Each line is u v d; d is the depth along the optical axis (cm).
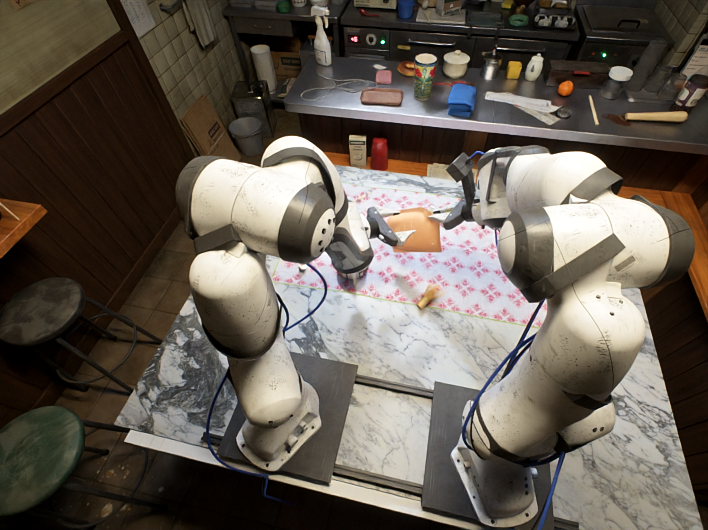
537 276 42.8
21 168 143.5
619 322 39.9
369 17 237.7
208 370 104.7
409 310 115.6
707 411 134.1
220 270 44.5
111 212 187.9
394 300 117.7
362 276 123.4
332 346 108.7
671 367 155.3
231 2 251.6
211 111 245.4
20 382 155.6
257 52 285.1
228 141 263.3
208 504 147.4
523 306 115.9
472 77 158.3
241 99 267.6
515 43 232.4
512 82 155.4
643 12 238.1
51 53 148.0
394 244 99.2
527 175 54.2
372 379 100.6
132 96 189.9
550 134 136.7
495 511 77.8
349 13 242.0
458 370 103.9
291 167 51.0
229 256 45.7
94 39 165.0
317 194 45.6
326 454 89.1
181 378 103.4
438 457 88.5
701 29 206.3
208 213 45.4
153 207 216.6
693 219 150.6
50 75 148.9
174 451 92.5
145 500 148.4
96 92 169.9
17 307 133.8
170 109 215.0
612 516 83.3
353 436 93.9
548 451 58.5
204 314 47.6
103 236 185.3
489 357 106.1
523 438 54.6
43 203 153.8
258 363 62.8
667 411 96.7
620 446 91.8
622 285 43.4
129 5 179.5
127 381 177.6
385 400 99.2
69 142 160.8
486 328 111.6
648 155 150.1
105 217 184.8
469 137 158.9
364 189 148.8
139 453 158.7
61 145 157.6
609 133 133.1
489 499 77.8
